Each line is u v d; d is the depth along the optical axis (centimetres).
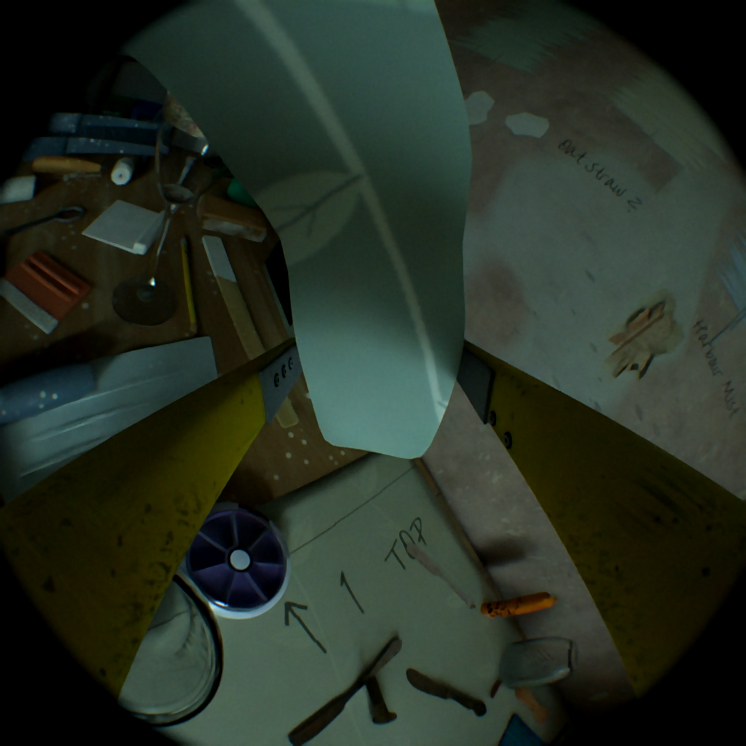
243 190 41.8
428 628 24.0
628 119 18.2
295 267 7.3
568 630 28.8
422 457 42.3
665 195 18.7
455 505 39.8
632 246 22.9
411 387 9.5
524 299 31.7
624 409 25.8
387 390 9.8
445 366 8.8
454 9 25.0
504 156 29.6
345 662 17.0
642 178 20.0
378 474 33.4
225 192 44.4
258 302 35.6
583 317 27.8
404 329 8.4
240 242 39.6
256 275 38.2
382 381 9.6
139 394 19.0
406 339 8.6
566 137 24.2
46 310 14.1
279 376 7.4
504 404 5.7
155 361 21.5
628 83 15.7
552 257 28.9
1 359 9.7
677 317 20.9
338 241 6.7
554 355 30.4
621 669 20.9
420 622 24.0
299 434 29.1
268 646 14.7
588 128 22.1
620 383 25.9
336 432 11.2
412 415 10.1
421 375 9.2
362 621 20.7
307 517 24.3
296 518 23.5
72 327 16.3
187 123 10.7
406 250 6.7
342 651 17.6
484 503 37.1
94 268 20.0
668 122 14.6
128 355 19.6
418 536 31.6
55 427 12.3
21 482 8.4
